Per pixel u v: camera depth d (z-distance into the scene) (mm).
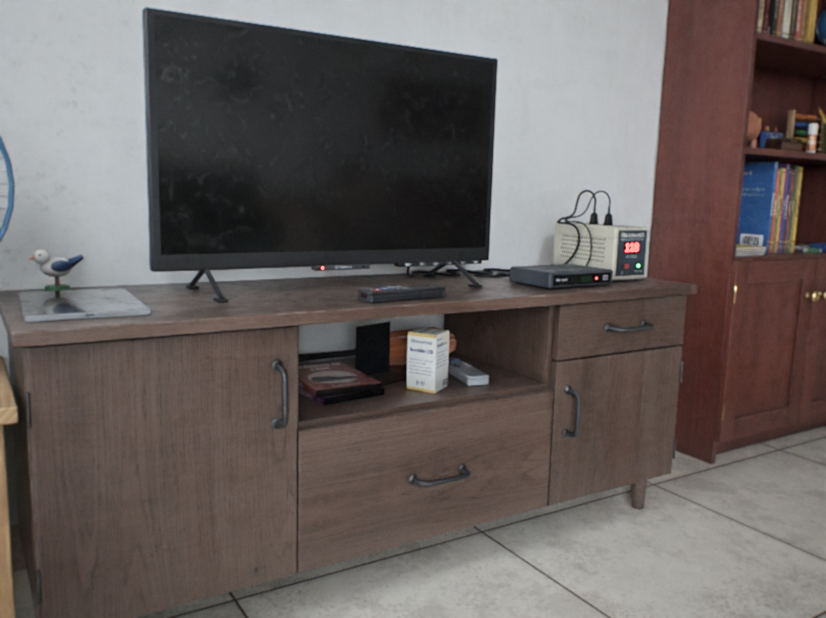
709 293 2083
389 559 1521
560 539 1630
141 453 1089
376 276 1670
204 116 1268
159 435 1099
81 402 1034
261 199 1344
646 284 1660
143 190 1465
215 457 1150
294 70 1340
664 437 1729
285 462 1216
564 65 1984
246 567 1207
